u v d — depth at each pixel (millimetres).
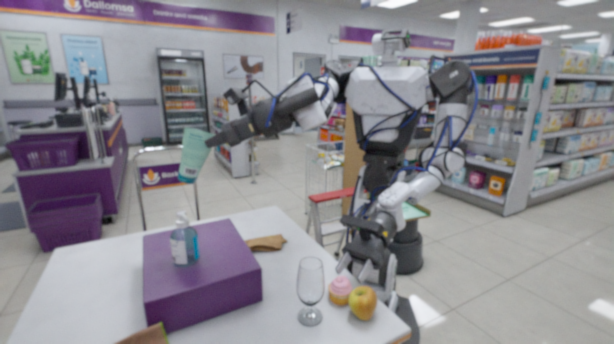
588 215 3122
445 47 9930
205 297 667
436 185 942
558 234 2714
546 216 3088
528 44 3545
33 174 2421
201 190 3735
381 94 1005
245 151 4178
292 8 7156
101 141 2859
